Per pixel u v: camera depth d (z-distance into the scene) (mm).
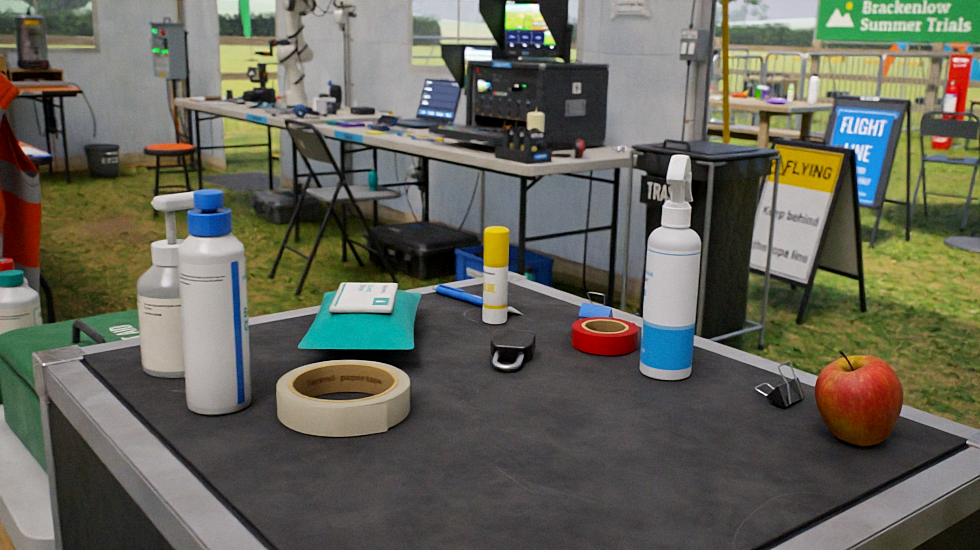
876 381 658
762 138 7309
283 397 690
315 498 589
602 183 4533
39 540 969
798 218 4275
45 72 7779
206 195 681
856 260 4327
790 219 4313
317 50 6600
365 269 4998
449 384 785
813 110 7183
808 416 734
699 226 3542
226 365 702
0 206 1550
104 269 4883
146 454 650
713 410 742
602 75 4174
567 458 653
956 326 4216
